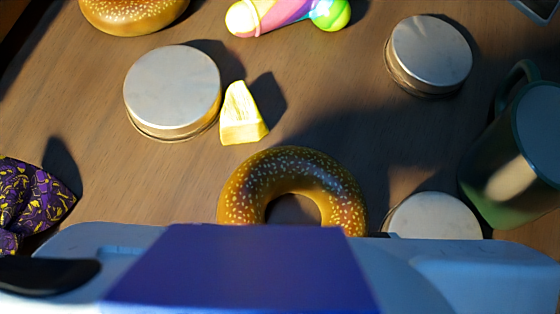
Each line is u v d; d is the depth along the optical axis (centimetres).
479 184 32.1
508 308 13.2
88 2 36.3
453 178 36.1
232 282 6.7
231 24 37.3
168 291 6.3
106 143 34.8
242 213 30.0
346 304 6.0
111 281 8.7
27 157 33.8
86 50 38.1
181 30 39.6
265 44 39.6
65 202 31.8
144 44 38.7
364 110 37.8
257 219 30.4
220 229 9.7
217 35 39.6
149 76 35.0
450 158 36.8
